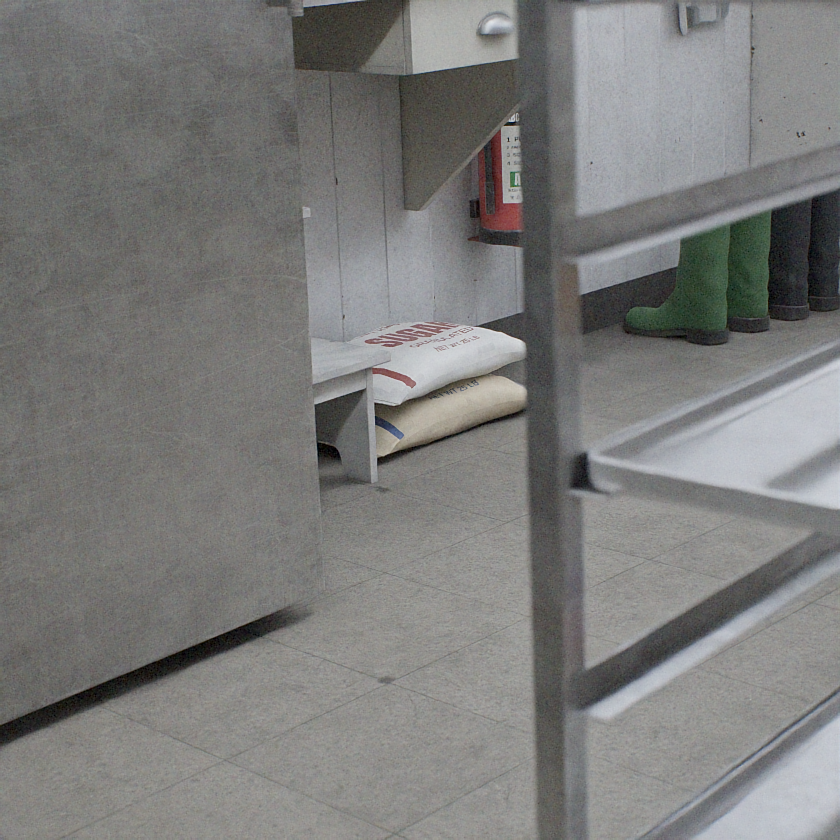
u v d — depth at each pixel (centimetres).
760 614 124.7
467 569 303.7
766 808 126.7
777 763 132.6
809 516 99.1
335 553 313.4
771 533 313.9
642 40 451.1
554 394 106.5
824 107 473.6
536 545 110.1
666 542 311.9
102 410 248.0
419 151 392.8
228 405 264.2
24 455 239.9
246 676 266.5
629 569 300.6
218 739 247.3
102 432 248.6
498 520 325.9
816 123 476.3
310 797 230.6
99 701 260.4
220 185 256.5
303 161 376.4
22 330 236.6
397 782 233.4
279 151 263.4
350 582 300.3
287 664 269.9
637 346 439.5
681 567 300.5
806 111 477.5
